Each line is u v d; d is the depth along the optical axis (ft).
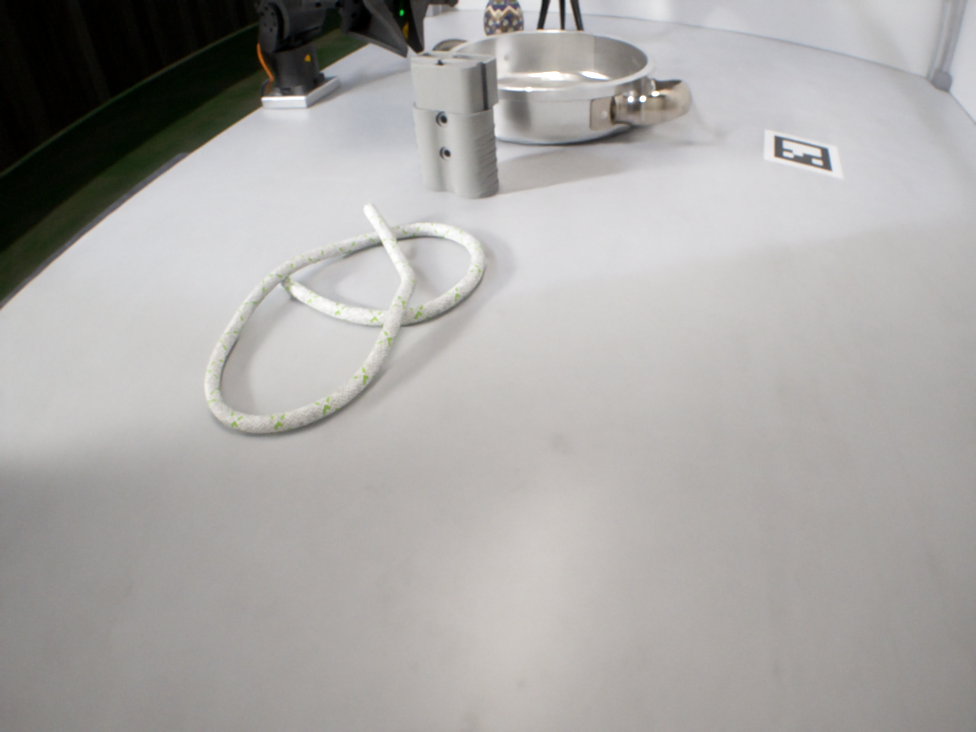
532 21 3.023
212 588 0.794
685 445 0.921
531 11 3.234
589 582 0.774
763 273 1.227
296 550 0.836
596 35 2.026
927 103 2.137
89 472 0.960
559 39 2.105
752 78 2.219
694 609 0.730
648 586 0.761
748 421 0.943
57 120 12.910
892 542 0.753
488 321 1.167
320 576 0.805
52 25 11.688
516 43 2.118
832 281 1.197
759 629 0.698
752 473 0.871
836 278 1.205
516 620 0.744
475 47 2.041
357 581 0.797
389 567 0.811
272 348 1.161
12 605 0.762
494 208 1.480
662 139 1.746
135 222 1.667
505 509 0.866
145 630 0.744
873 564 0.735
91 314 1.326
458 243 1.375
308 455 0.962
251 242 1.474
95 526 0.875
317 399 1.051
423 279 1.283
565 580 0.779
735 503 0.837
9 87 11.107
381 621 0.754
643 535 0.816
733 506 0.834
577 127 1.674
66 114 13.138
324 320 1.210
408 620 0.753
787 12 2.620
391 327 1.094
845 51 2.608
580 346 1.099
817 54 2.586
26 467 0.976
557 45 2.125
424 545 0.833
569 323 1.146
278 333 1.194
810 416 0.938
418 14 1.548
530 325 1.150
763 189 1.500
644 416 0.970
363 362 1.111
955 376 0.969
